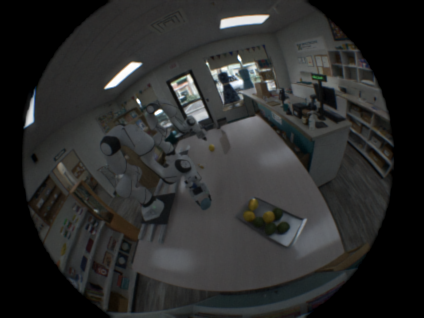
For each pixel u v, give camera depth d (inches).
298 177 26.11
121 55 48.90
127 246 49.62
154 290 30.46
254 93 91.85
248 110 137.46
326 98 26.48
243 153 43.22
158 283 34.39
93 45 19.90
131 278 32.96
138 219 77.19
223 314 9.92
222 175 38.61
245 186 31.76
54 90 18.65
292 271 10.80
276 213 20.13
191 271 17.82
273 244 17.20
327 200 37.57
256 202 24.49
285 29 59.86
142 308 18.90
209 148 51.11
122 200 106.11
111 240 41.84
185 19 40.03
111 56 41.46
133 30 29.94
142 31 35.54
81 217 28.97
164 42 65.11
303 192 22.39
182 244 24.14
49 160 41.47
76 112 69.01
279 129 58.55
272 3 21.22
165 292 29.70
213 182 37.66
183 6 25.38
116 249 37.01
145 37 44.06
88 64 30.06
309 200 20.09
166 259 21.38
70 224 22.08
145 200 29.92
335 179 41.61
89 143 98.61
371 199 16.76
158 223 29.88
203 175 42.09
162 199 37.57
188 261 20.06
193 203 33.79
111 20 13.17
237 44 103.44
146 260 21.65
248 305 11.38
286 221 19.59
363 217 16.31
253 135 50.09
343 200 30.95
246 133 53.57
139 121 99.01
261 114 81.97
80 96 53.09
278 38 84.02
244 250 18.73
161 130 46.98
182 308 10.64
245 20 52.24
